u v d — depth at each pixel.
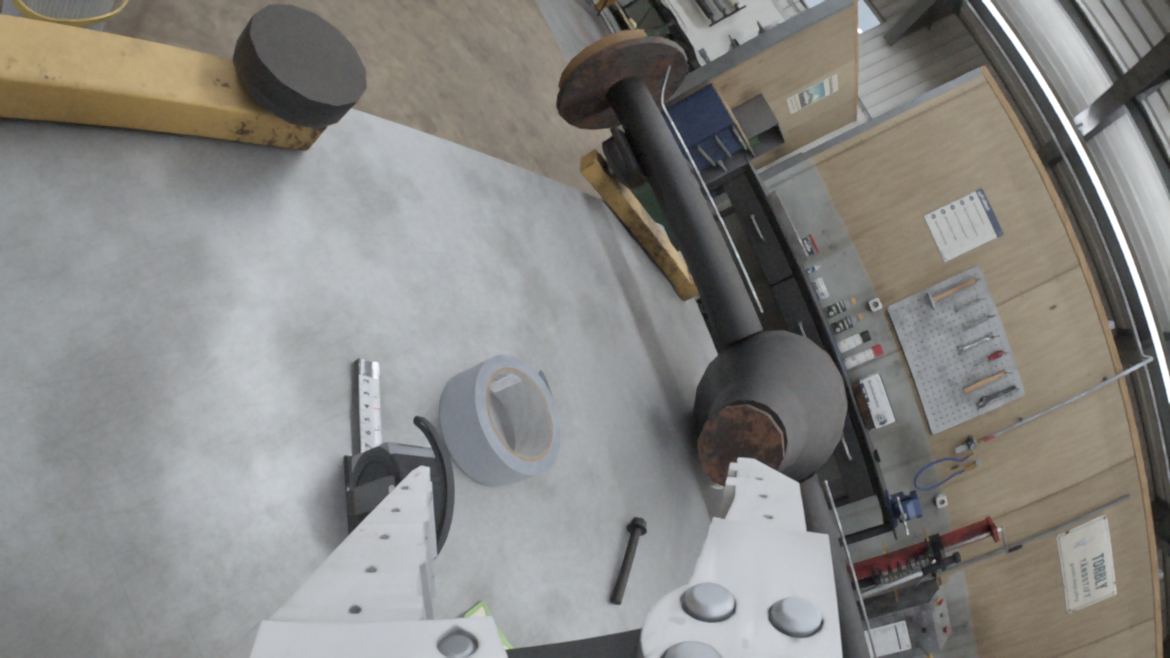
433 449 0.292
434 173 0.542
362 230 0.419
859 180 2.602
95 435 0.187
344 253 0.392
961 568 2.325
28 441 0.154
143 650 0.163
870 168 2.563
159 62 0.240
